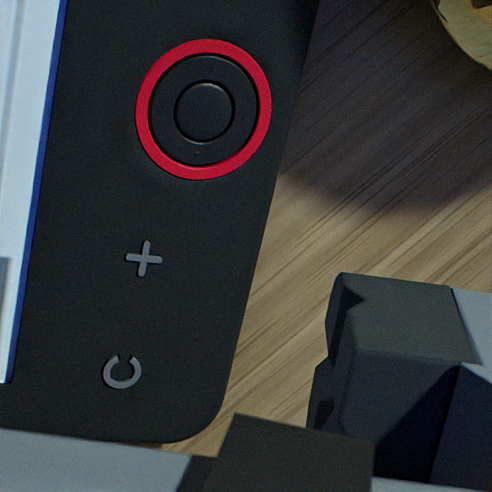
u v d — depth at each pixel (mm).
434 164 203
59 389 191
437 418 94
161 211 181
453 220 211
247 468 54
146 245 183
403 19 188
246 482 53
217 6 168
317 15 183
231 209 185
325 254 205
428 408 94
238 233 188
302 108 190
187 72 172
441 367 92
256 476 54
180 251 186
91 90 168
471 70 197
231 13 170
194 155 178
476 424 91
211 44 171
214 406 203
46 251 179
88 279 183
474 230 213
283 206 198
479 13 168
